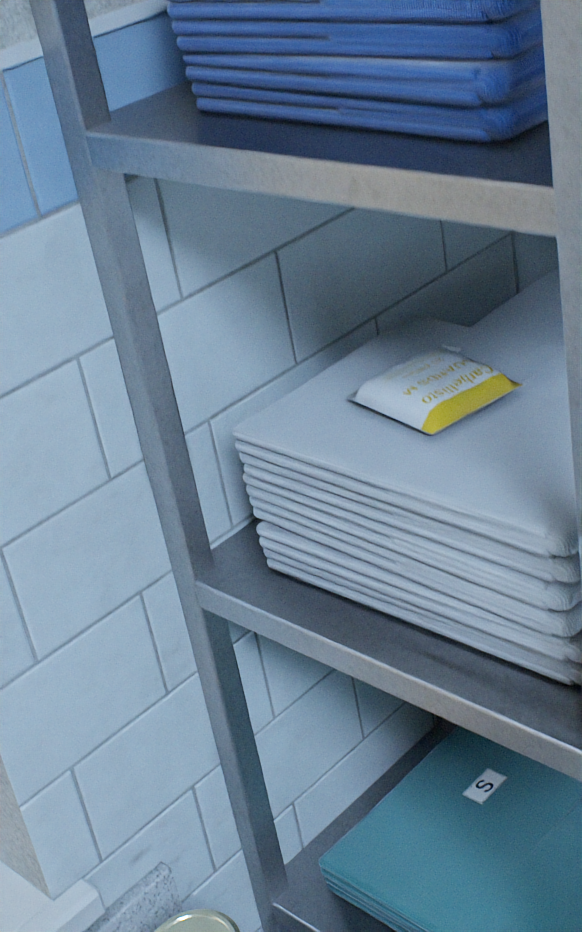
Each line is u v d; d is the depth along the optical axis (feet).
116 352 3.101
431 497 2.735
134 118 2.813
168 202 3.106
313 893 3.908
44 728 3.216
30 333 2.913
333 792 4.144
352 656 3.002
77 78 2.739
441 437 2.923
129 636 3.348
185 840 3.690
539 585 2.643
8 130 2.753
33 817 3.259
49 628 3.153
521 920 3.530
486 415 2.975
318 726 4.006
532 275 4.257
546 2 1.881
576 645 2.690
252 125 2.612
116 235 2.908
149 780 3.527
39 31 2.726
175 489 3.219
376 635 3.032
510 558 2.674
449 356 3.089
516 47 2.176
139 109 2.872
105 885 3.501
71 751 3.299
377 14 2.300
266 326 3.438
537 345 3.237
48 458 3.030
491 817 3.865
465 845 3.790
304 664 3.886
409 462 2.855
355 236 3.604
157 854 3.620
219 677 3.496
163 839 3.623
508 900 3.594
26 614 3.093
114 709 3.371
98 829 3.433
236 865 3.880
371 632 3.045
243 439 3.114
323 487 2.997
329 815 4.157
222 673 3.501
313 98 2.502
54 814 3.307
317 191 2.384
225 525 3.504
